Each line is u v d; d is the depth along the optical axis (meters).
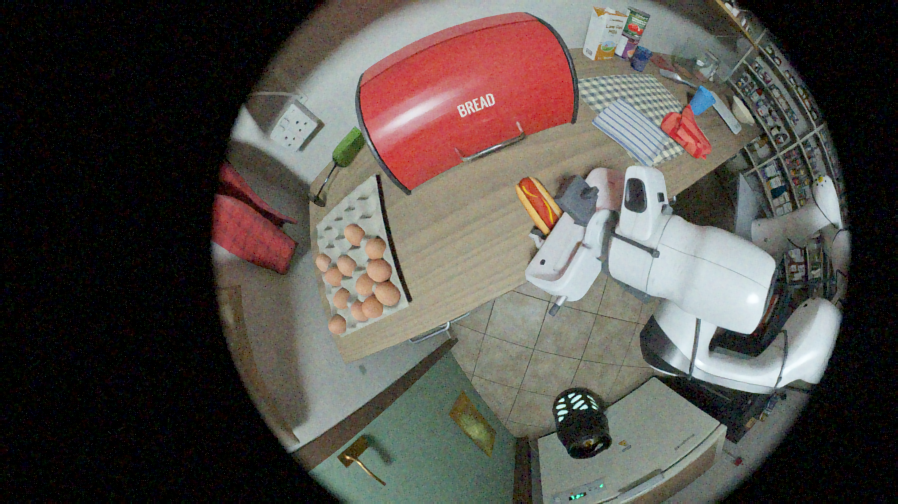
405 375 0.538
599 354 1.142
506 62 0.227
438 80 0.213
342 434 0.142
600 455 0.628
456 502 0.223
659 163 0.363
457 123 0.268
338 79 0.183
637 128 0.367
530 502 0.381
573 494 0.390
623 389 1.097
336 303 0.249
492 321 1.165
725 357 0.131
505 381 1.103
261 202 0.118
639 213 0.161
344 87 0.217
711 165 0.377
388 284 0.277
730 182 1.273
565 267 0.227
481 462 0.558
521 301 1.188
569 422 0.764
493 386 1.094
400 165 0.273
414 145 0.261
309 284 0.317
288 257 0.234
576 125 0.372
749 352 0.627
